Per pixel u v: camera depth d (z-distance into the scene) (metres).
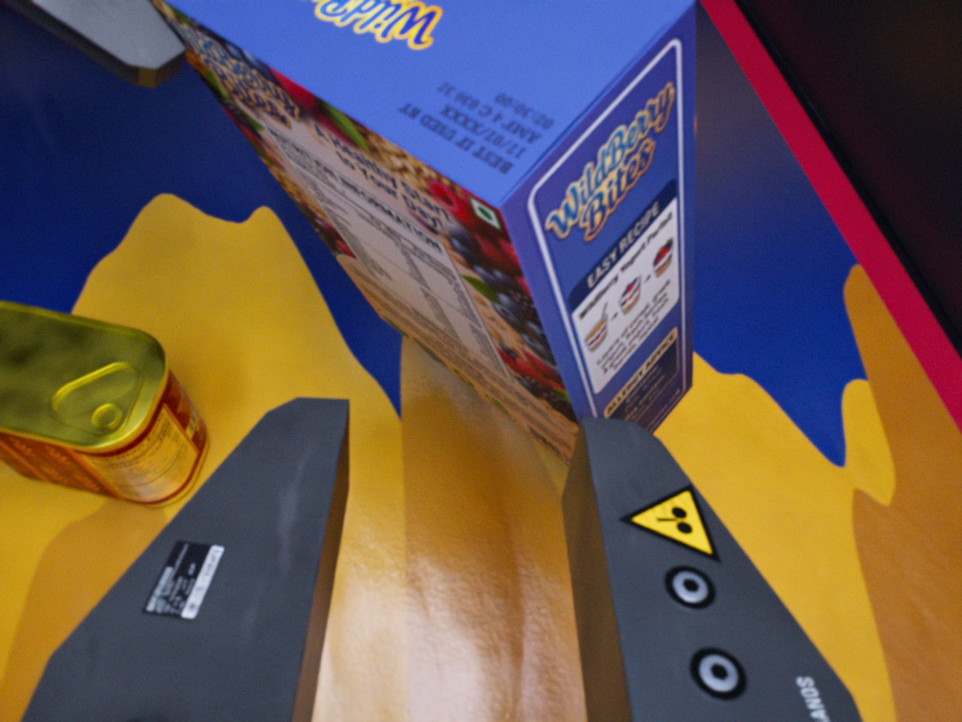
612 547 0.129
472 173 0.148
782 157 0.523
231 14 0.187
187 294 0.446
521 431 0.416
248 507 0.128
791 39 0.556
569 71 0.152
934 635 0.375
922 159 0.461
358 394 0.422
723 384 0.436
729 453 0.416
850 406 0.434
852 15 0.492
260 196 0.484
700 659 0.114
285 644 0.109
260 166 0.495
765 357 0.446
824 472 0.414
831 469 0.415
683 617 0.120
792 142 0.532
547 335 0.191
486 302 0.206
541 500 0.398
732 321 0.457
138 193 0.480
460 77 0.159
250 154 0.500
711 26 0.585
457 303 0.232
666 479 0.143
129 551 0.375
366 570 0.376
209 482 0.131
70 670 0.103
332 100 0.166
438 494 0.397
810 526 0.399
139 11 0.202
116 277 0.450
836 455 0.419
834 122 0.530
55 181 0.481
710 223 0.492
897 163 0.481
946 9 0.421
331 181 0.223
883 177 0.496
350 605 0.368
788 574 0.386
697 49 0.572
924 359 0.452
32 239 0.459
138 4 0.202
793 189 0.510
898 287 0.477
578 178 0.159
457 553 0.383
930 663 0.368
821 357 0.448
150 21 0.204
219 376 0.422
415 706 0.348
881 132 0.489
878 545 0.395
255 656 0.107
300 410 0.147
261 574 0.118
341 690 0.350
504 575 0.379
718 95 0.549
